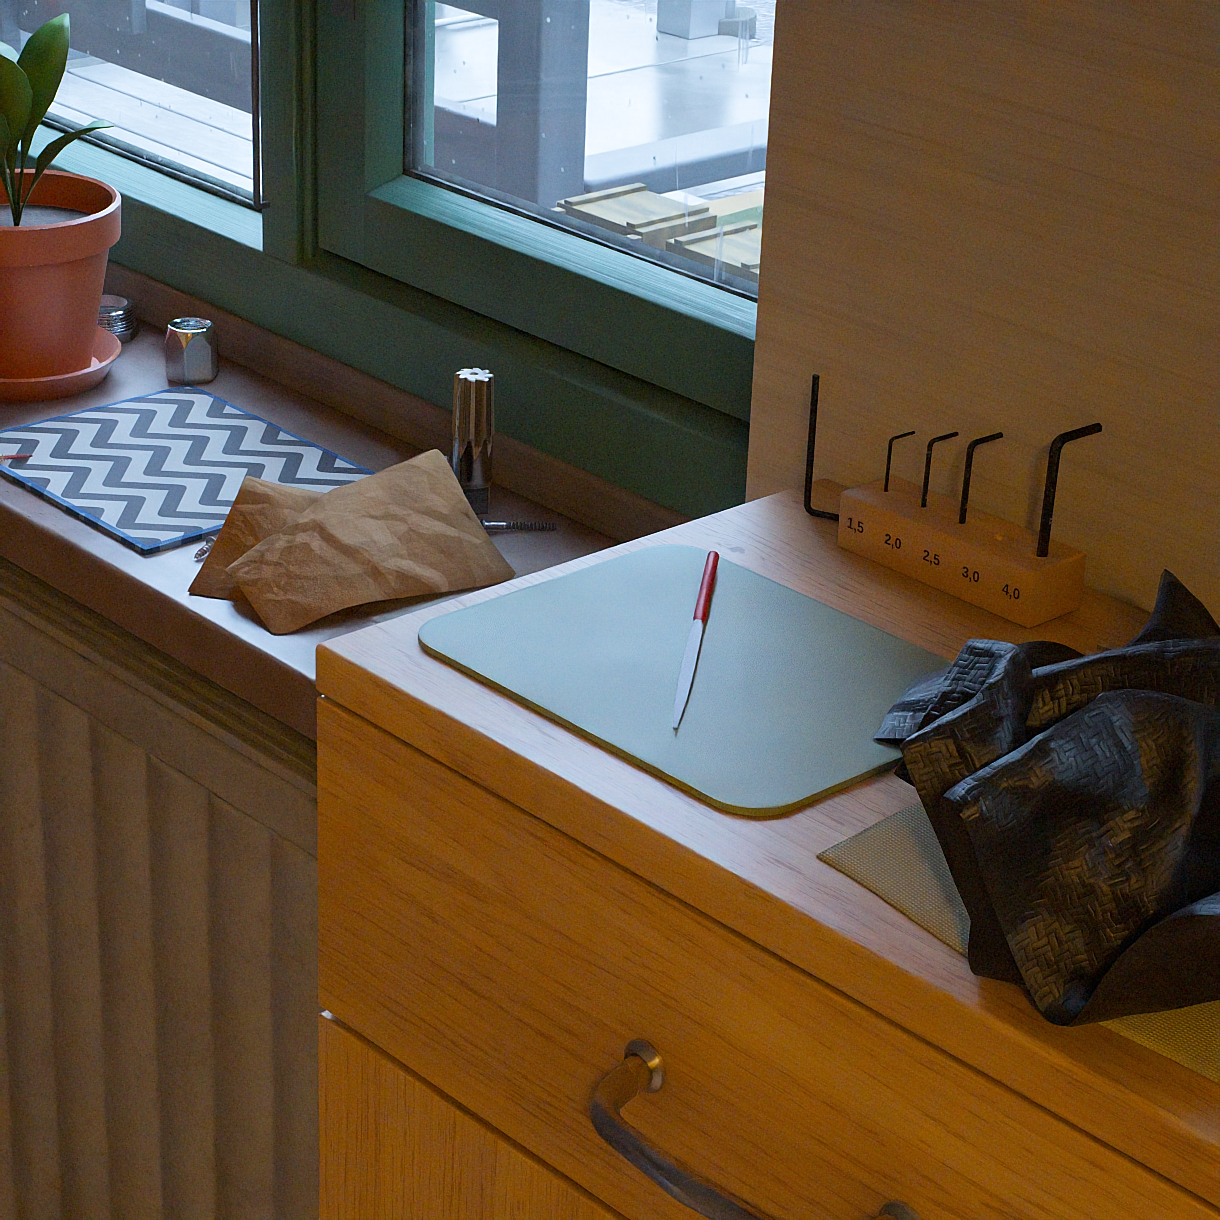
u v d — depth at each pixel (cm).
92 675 170.7
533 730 109.7
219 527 163.5
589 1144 110.8
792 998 99.6
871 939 96.7
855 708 111.8
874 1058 97.2
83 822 176.8
